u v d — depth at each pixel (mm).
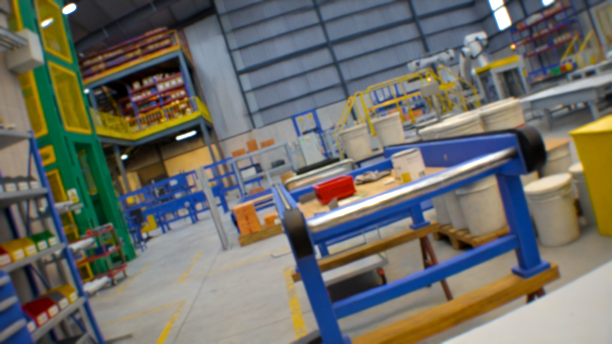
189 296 4911
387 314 2742
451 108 11370
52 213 3352
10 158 3655
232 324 3521
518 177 1466
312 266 1428
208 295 4699
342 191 2046
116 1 24241
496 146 1445
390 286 1460
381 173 2351
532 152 1252
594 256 2347
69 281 3931
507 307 2228
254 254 6161
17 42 3878
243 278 4977
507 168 1416
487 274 2765
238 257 6319
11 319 2010
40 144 8226
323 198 2033
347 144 4255
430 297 2760
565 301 444
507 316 469
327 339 1433
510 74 12022
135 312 4899
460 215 3406
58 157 8240
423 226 2691
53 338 3354
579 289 455
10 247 2772
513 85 12141
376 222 2705
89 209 8558
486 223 3068
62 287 3332
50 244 3194
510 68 11368
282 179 3230
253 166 15024
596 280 456
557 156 3084
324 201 2033
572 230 2696
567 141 3081
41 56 4249
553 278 1457
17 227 3361
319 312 1431
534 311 454
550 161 3109
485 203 3052
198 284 5386
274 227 7117
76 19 23744
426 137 3434
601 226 2560
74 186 8263
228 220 11963
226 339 3218
